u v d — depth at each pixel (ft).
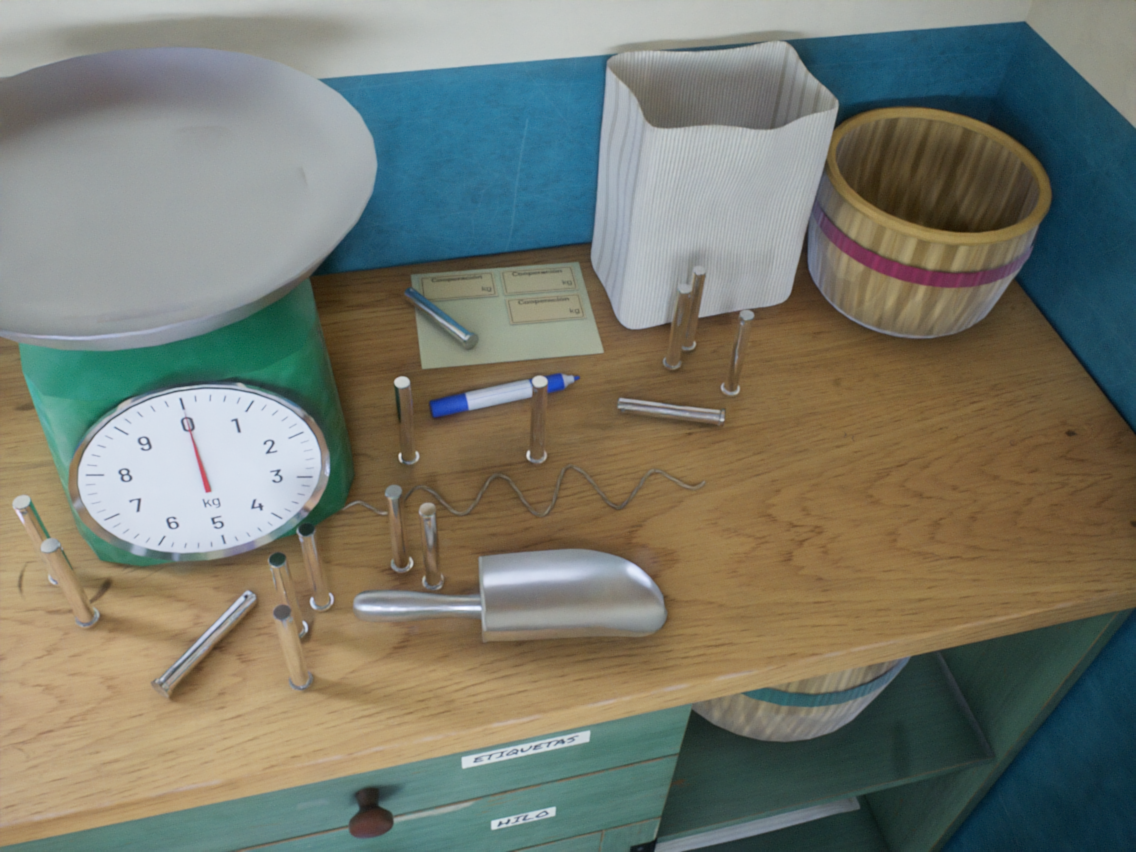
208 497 2.464
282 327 2.356
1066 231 3.270
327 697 2.404
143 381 2.241
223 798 2.317
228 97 2.548
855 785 3.773
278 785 2.335
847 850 4.842
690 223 3.019
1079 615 2.737
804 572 2.697
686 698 2.517
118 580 2.575
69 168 2.375
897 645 2.593
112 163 2.395
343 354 3.120
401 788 2.647
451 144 3.131
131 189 2.336
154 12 2.650
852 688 3.501
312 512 2.656
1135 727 3.292
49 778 2.245
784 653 2.540
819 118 2.843
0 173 2.335
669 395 3.080
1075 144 3.174
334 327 3.193
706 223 3.036
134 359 2.253
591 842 3.242
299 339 2.356
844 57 3.247
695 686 2.483
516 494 2.814
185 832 2.537
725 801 3.710
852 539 2.774
